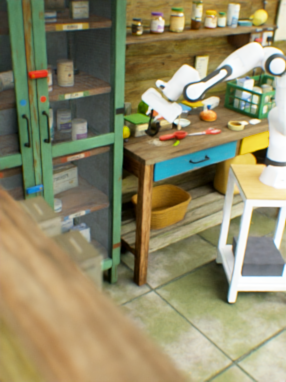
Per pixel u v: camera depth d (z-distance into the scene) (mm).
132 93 2908
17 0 1727
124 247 2796
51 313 296
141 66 2865
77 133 2343
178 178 3509
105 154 2485
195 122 2828
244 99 3050
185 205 2936
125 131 2505
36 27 1814
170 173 2499
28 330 284
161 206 3118
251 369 2262
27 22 1784
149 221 2576
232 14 2945
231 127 2743
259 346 2398
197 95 2161
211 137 2620
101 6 2161
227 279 2864
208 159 2588
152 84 2982
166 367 263
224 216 2803
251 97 3140
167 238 2802
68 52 2458
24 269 333
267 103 2915
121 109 2238
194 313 2586
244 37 3072
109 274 2750
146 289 2745
